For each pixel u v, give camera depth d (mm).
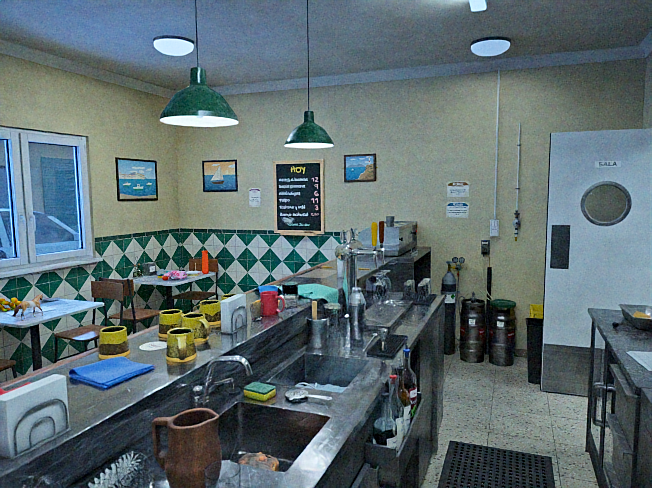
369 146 5075
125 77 5025
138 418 1404
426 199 4927
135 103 5255
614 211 4360
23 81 4061
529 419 3465
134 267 5315
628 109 4243
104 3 3117
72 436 1126
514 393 3912
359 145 5111
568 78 4378
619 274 3658
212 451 1133
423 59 4497
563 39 3934
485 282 4810
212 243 5866
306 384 2024
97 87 4775
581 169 3674
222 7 3200
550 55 4345
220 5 3165
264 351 2110
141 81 5228
